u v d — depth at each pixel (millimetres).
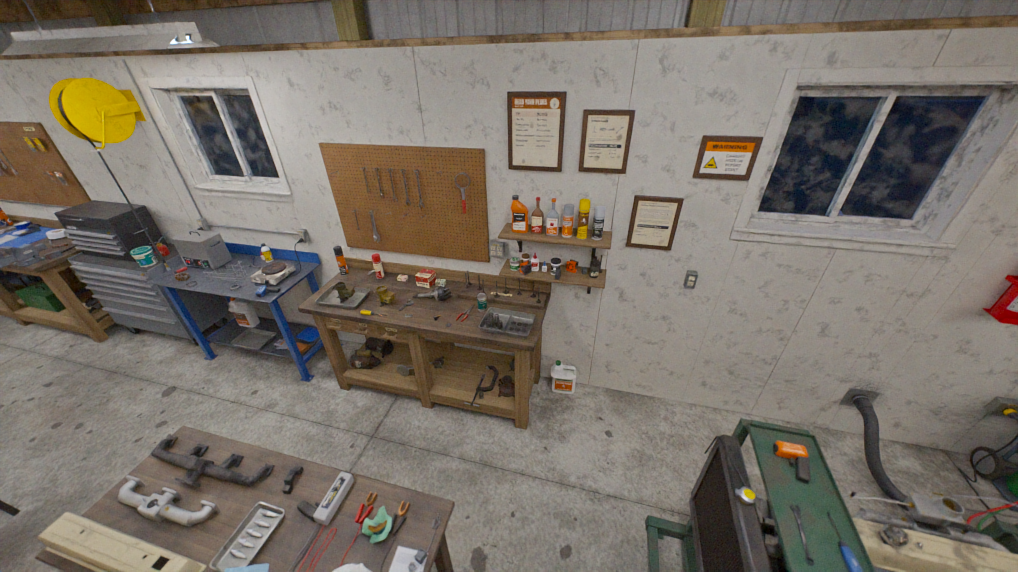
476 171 2456
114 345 3906
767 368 2693
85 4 2708
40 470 2773
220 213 3339
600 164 2230
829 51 1714
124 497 1698
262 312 3969
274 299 2885
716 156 2045
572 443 2807
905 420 2621
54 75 3002
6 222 4167
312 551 1544
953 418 2516
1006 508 2243
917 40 1621
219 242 3235
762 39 1753
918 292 2157
